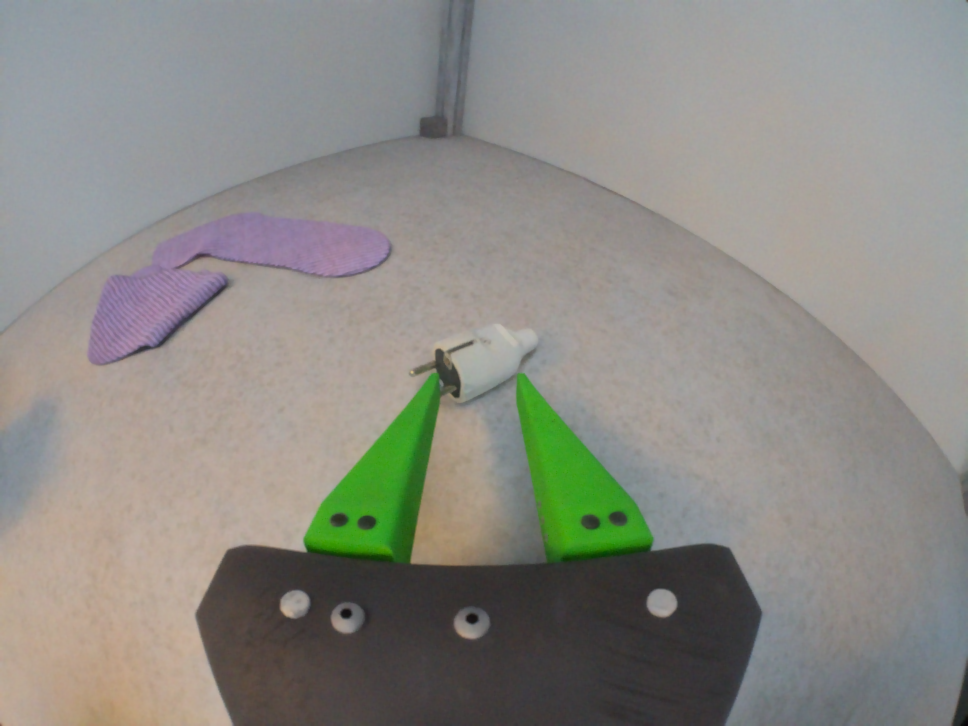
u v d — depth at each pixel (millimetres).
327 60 370
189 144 306
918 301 209
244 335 220
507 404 209
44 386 151
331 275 269
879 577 122
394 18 384
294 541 140
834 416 232
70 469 123
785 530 160
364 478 87
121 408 163
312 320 237
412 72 484
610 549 68
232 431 172
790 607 125
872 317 276
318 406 192
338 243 299
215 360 202
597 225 391
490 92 520
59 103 120
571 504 78
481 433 194
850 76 156
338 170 438
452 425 195
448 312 257
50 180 164
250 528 139
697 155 366
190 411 174
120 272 256
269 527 142
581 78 407
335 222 333
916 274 201
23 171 121
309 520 149
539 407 129
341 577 54
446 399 206
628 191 470
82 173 200
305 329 230
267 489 155
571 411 210
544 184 462
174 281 235
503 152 553
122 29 129
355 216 344
